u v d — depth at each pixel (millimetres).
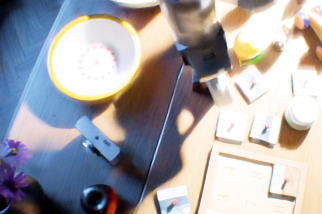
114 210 705
